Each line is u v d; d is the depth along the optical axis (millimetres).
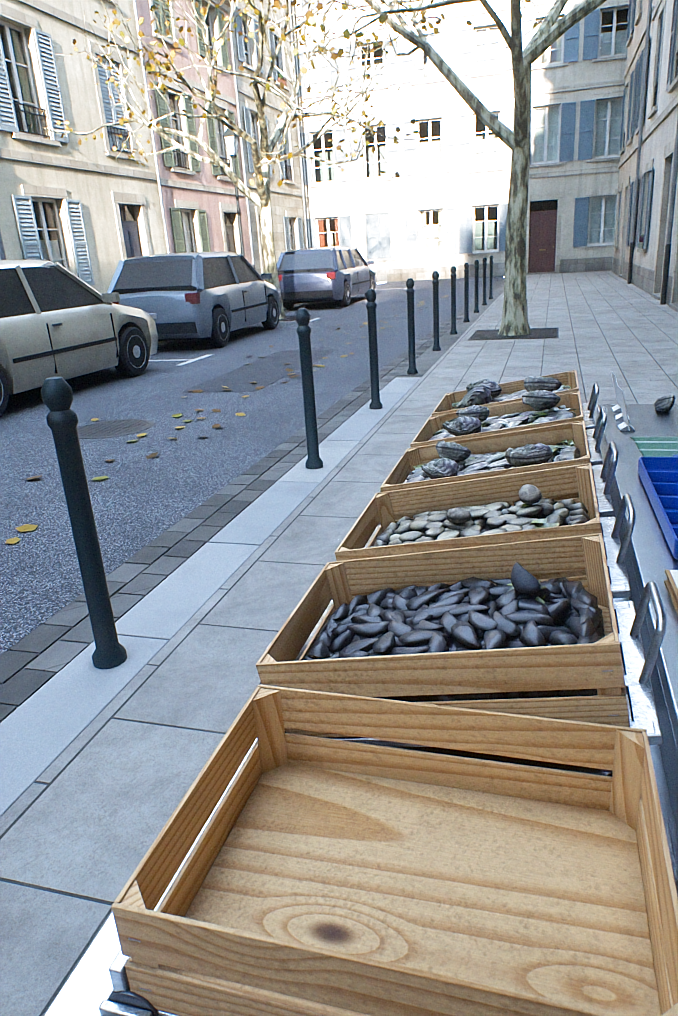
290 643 865
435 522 1164
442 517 1180
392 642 823
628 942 548
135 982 519
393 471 1432
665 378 6787
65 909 1564
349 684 756
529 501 1132
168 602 2950
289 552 3365
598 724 649
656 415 1897
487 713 675
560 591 877
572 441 1439
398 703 699
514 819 672
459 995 432
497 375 7485
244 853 653
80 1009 542
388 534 1205
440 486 1266
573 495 1243
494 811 682
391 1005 452
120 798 1879
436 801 699
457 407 2091
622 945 546
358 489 4191
